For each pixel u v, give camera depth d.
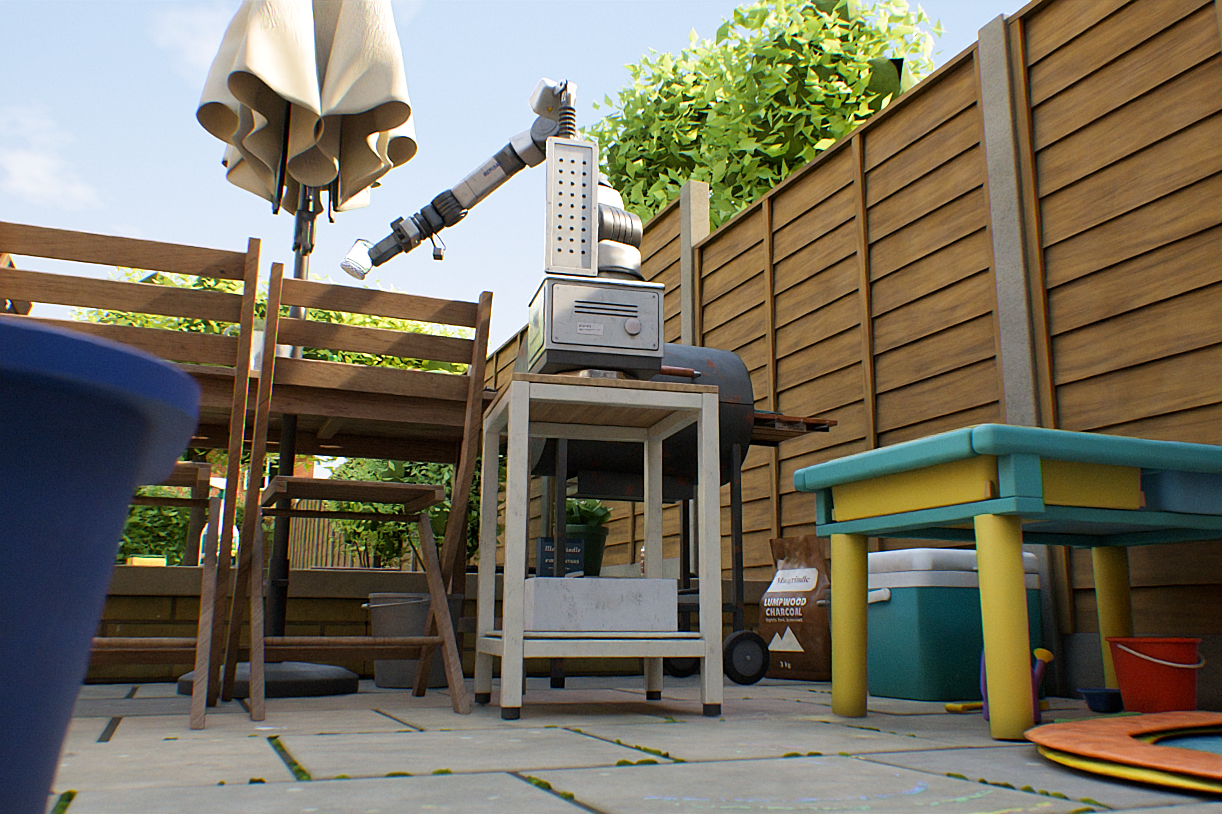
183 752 1.349
